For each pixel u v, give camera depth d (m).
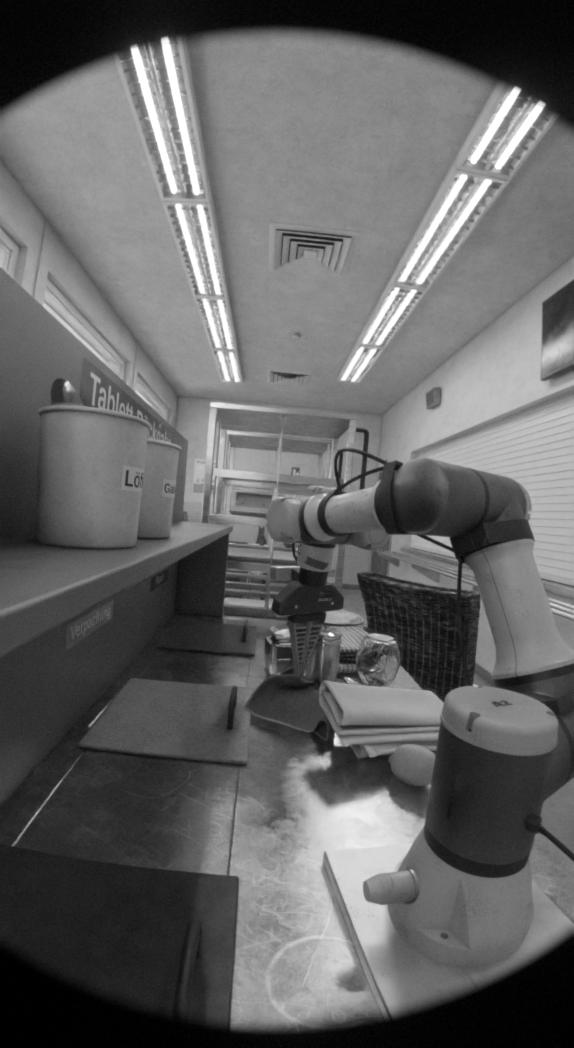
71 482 0.406
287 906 0.361
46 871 0.358
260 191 2.397
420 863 0.331
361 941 0.313
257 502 7.528
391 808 0.518
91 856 0.395
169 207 2.503
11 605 0.182
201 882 0.374
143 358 5.334
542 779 0.296
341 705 0.632
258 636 1.242
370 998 0.265
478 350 4.026
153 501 0.590
